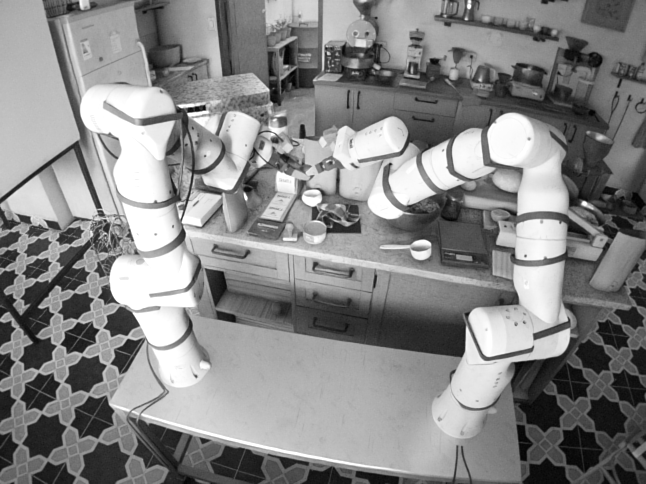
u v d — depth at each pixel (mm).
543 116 2672
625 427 1630
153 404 996
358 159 1028
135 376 1061
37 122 1796
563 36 2686
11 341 2008
